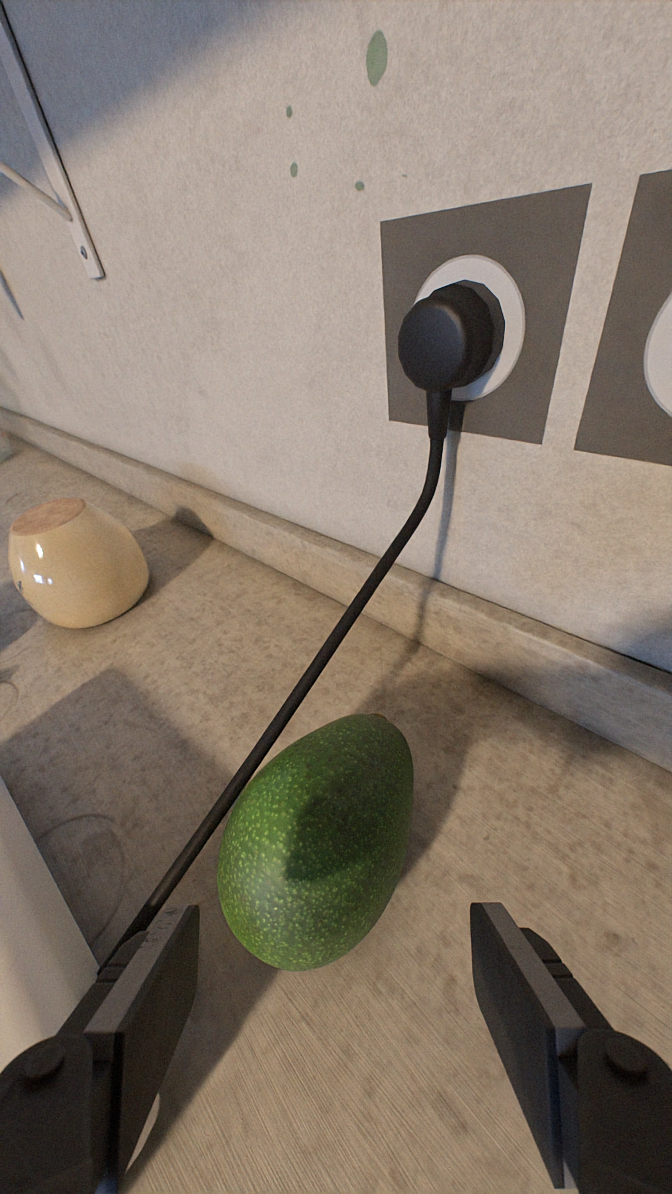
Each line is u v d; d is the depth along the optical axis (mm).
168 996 81
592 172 117
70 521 303
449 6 117
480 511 206
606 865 174
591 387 146
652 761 202
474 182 136
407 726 236
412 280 167
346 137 154
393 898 175
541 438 167
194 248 238
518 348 155
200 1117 136
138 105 209
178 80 186
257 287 223
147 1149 132
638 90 104
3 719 277
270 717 252
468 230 145
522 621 218
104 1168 60
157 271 271
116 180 250
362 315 190
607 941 156
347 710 249
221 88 175
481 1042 141
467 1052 140
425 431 202
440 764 217
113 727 261
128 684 287
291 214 186
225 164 194
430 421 174
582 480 166
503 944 83
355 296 188
